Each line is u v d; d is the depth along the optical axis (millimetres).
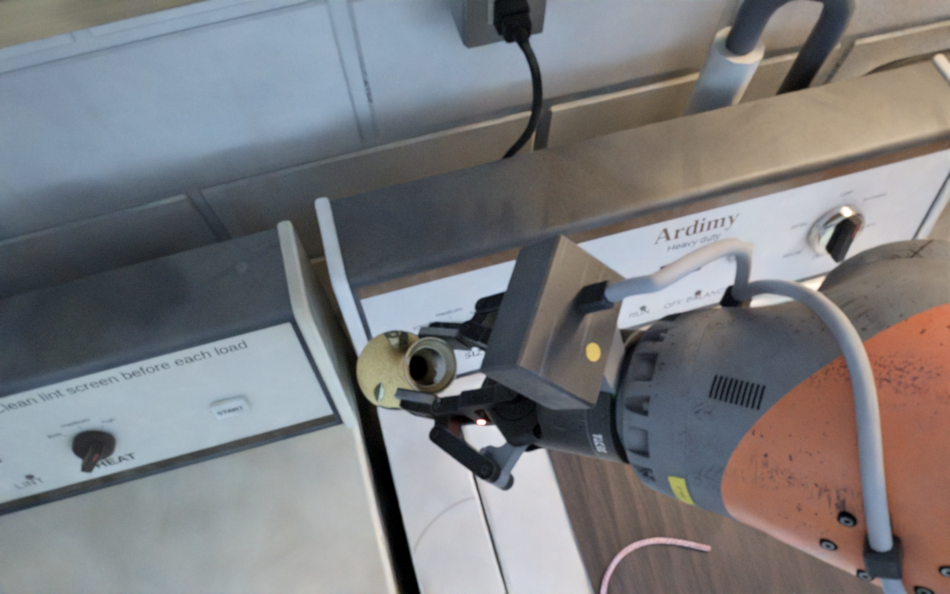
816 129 628
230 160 662
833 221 660
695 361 291
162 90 557
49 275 746
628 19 637
